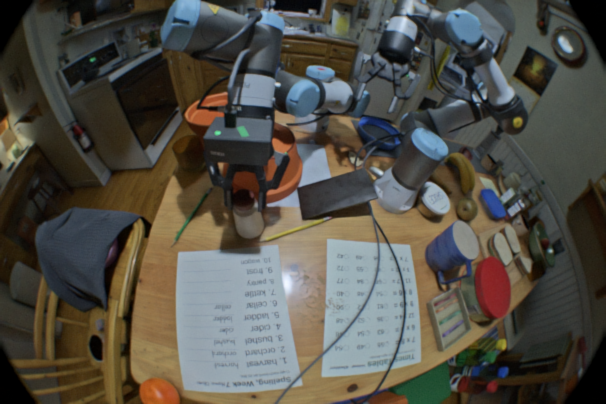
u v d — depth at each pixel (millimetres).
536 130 521
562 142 334
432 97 1899
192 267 319
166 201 395
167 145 1572
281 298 312
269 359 244
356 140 624
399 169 392
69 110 625
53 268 177
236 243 363
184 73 1507
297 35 1458
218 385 199
